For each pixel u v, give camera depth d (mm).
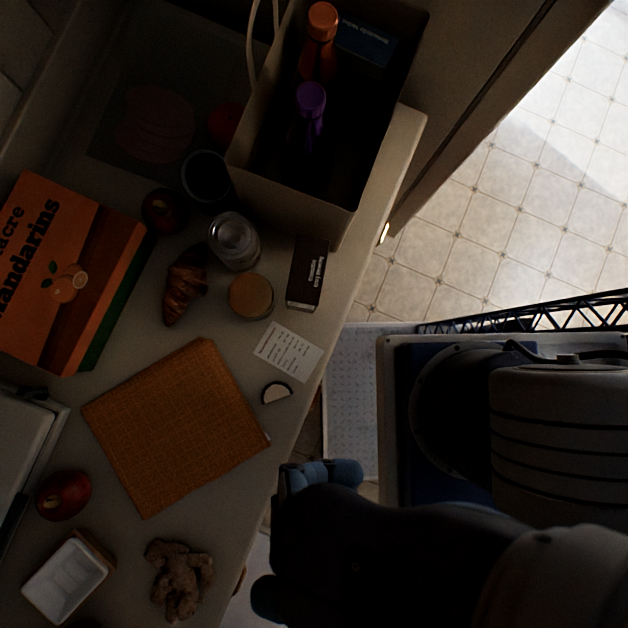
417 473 424
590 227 1696
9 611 629
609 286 1685
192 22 705
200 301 676
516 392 263
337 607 116
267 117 591
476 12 547
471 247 1660
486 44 588
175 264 634
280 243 690
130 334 666
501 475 285
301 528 128
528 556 86
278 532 136
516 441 264
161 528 650
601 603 70
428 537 107
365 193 704
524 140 1703
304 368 679
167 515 652
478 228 1666
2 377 650
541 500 247
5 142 585
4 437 582
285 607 132
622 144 1728
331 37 404
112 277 580
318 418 1581
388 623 104
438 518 110
